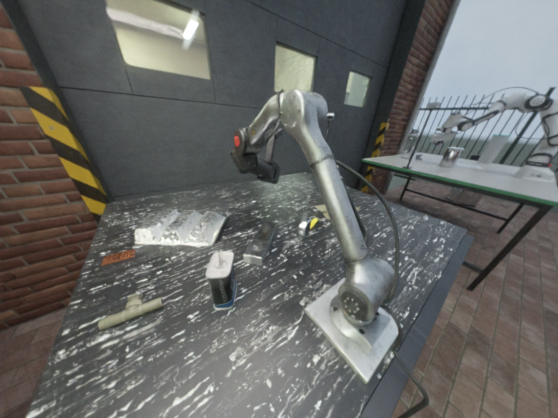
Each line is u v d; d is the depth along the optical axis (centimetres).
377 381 28.7
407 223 77.6
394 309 40.3
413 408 29.4
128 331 33.1
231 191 99.4
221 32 112.4
